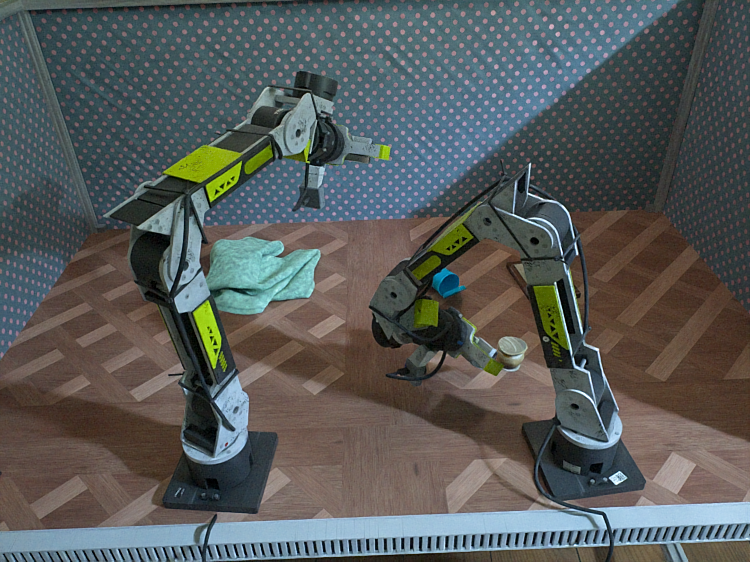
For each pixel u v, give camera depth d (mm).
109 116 1436
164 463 974
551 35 1357
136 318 1288
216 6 1307
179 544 861
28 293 1297
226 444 882
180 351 831
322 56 1371
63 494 932
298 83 865
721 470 933
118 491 933
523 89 1424
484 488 919
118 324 1273
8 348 1219
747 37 1215
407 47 1364
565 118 1466
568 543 889
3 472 969
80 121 1441
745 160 1237
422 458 968
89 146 1476
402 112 1448
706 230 1390
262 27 1333
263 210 1586
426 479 935
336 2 1308
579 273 1378
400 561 1763
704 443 976
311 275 1368
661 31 1358
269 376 1132
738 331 1198
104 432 1031
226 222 1604
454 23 1338
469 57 1380
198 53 1360
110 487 940
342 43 1356
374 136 1480
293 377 1128
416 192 1568
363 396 1083
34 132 1344
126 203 689
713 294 1299
